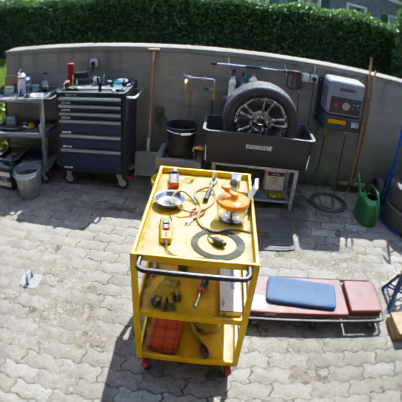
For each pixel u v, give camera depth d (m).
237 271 1.927
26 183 3.165
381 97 3.443
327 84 3.250
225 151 3.177
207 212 1.842
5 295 2.201
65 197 3.351
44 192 3.396
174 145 3.344
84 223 3.026
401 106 3.462
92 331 2.070
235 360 1.768
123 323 2.159
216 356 1.848
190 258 1.482
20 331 1.966
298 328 2.213
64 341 1.967
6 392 1.557
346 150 3.744
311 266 2.762
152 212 1.805
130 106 3.336
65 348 1.924
